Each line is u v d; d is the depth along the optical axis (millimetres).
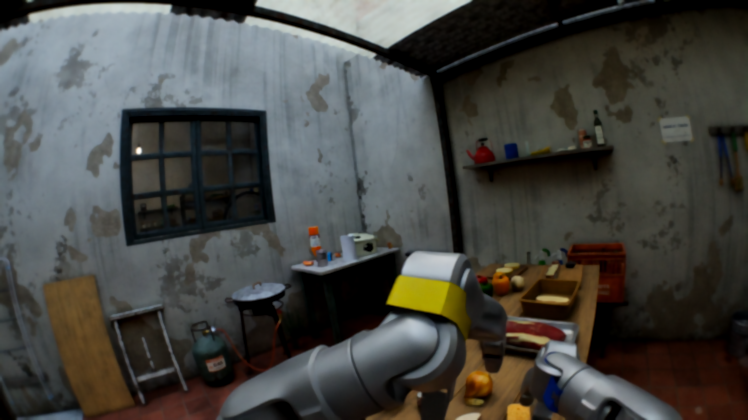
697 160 1090
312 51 2874
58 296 1005
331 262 2594
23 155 770
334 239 3058
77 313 1107
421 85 2554
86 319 1156
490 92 2114
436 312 164
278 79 2570
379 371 155
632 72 1312
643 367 1186
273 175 2550
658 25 1041
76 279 1161
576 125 1700
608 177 1599
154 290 1680
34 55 637
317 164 2930
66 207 1137
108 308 1359
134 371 1422
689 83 1009
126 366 1379
